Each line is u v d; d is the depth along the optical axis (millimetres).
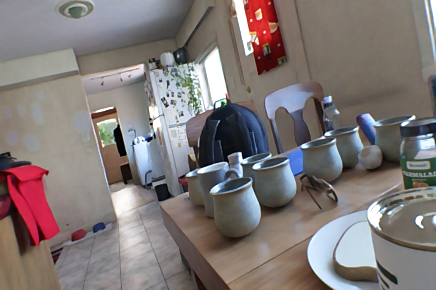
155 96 3798
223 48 3168
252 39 2468
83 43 3852
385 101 1482
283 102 1688
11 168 863
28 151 3872
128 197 5940
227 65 3174
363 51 1536
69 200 4056
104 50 4376
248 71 2772
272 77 2436
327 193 477
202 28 3600
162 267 2294
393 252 146
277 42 2182
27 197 846
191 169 3855
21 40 3195
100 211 4210
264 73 2538
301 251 383
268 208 579
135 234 3355
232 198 464
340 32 1649
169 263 2327
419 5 1207
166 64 3909
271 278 346
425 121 398
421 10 1205
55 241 3970
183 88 3944
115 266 2606
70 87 4078
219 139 1182
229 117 1133
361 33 1521
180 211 758
